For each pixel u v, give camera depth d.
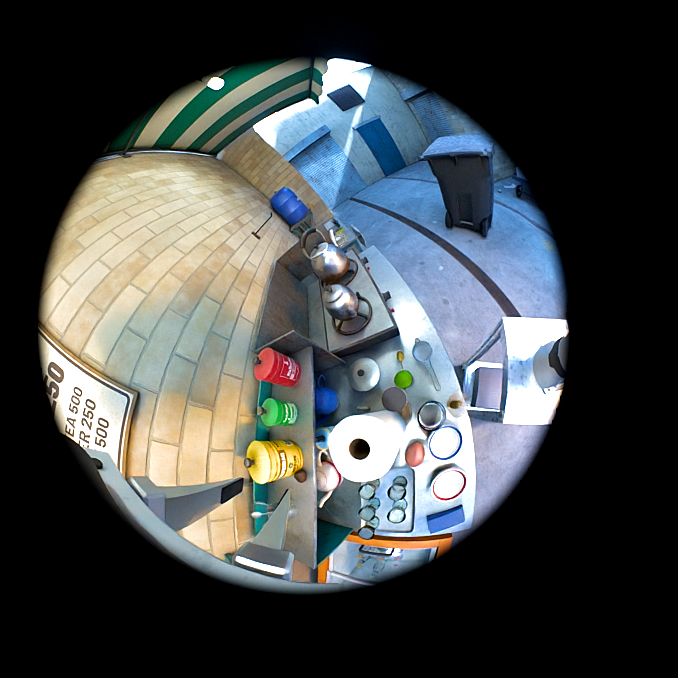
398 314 0.514
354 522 0.192
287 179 1.357
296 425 0.340
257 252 0.848
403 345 0.450
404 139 1.666
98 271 0.131
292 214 1.444
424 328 0.414
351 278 0.665
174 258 0.383
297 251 0.852
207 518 0.117
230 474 0.256
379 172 3.053
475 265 0.772
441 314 0.970
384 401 0.363
